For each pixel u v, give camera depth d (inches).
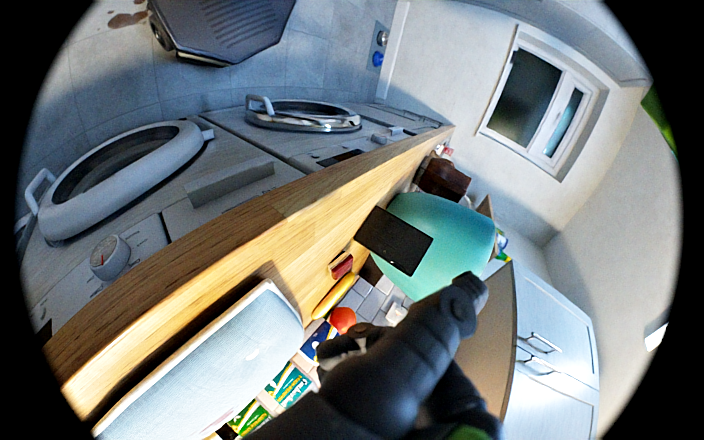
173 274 2.79
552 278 37.03
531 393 7.82
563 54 17.63
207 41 11.58
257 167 8.92
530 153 44.35
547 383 7.88
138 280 2.35
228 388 3.55
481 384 12.38
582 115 24.92
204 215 6.72
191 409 2.26
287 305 6.33
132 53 7.62
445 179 18.18
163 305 2.34
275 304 4.93
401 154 11.04
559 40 15.59
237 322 3.72
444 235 12.18
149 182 6.80
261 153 12.46
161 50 10.97
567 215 38.38
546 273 39.29
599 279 18.27
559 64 22.13
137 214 5.79
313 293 10.96
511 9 18.19
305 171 11.93
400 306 26.67
